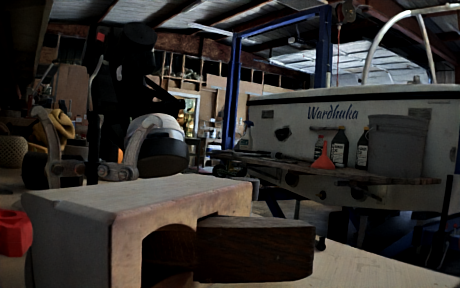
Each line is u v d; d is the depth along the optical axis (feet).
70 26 28.045
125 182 0.753
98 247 0.448
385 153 4.969
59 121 3.472
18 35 3.648
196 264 0.687
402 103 5.972
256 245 0.714
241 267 0.708
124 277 0.471
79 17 28.242
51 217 0.483
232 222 0.733
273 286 0.813
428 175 5.444
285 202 17.550
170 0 25.483
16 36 3.687
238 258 0.707
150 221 0.529
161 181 0.827
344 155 6.588
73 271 0.468
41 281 0.498
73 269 0.468
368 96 6.587
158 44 32.660
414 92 5.706
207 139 33.750
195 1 23.946
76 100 28.467
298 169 5.794
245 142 9.001
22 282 0.629
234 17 30.180
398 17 13.453
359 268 0.958
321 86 20.529
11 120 4.935
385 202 6.164
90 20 29.663
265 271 0.721
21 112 5.658
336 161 6.677
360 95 6.746
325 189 7.467
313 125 7.890
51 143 1.132
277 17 27.386
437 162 5.310
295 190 8.251
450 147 5.109
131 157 1.224
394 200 6.000
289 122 8.575
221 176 25.106
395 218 14.700
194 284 0.693
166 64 44.745
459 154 4.962
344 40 30.958
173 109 1.919
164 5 26.626
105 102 2.330
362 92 6.770
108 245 0.442
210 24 31.153
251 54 38.365
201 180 0.918
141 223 0.507
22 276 0.658
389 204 6.084
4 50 3.366
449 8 11.970
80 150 3.127
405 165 4.837
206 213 0.722
